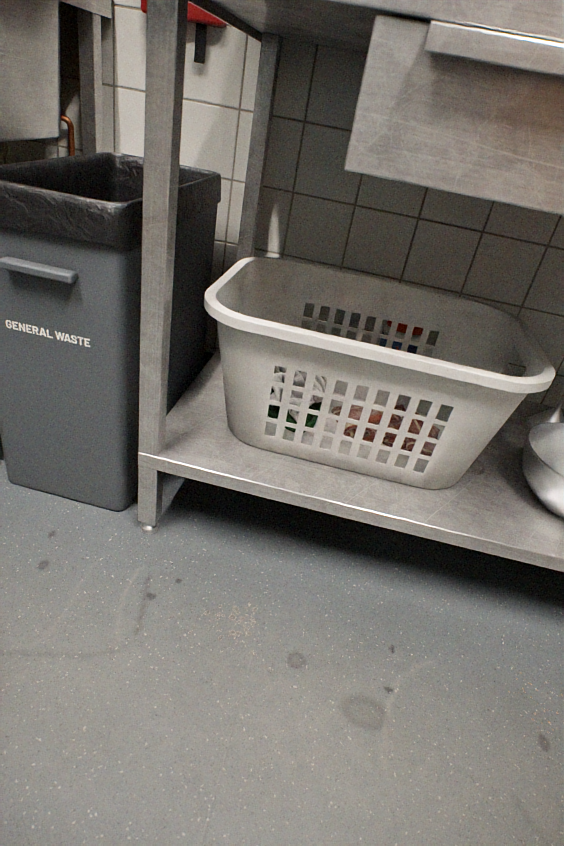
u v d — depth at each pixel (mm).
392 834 641
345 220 1229
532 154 539
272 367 832
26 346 864
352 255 1268
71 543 948
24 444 983
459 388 783
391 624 911
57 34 998
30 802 608
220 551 991
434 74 519
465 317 1066
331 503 866
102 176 1119
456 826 659
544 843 658
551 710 818
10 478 1041
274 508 1119
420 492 924
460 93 524
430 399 806
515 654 898
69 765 647
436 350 1103
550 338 1279
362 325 1108
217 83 1131
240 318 771
